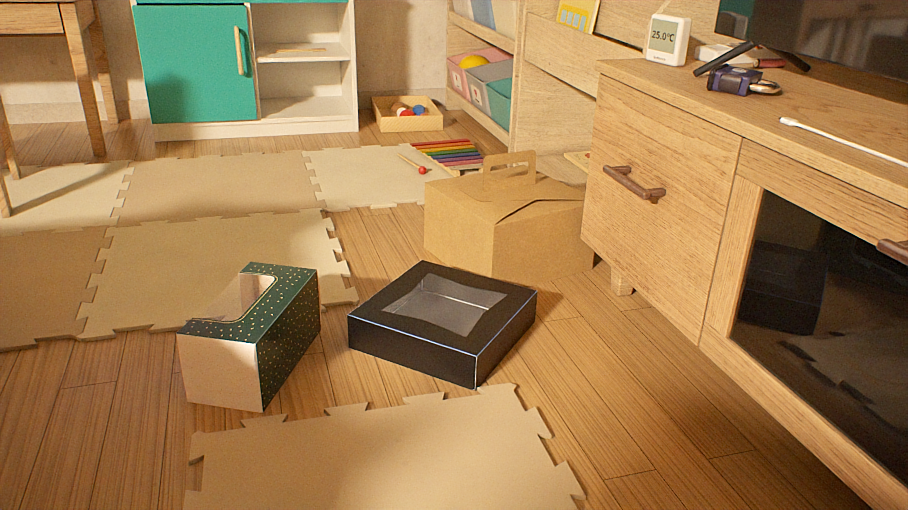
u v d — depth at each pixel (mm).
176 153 2007
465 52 2436
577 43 1509
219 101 2077
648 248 1101
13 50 2141
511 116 1911
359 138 2183
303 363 1107
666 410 1025
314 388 1051
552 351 1154
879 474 726
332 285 1319
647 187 1086
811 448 813
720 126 898
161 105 2040
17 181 1756
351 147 2100
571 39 1535
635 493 878
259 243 1474
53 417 981
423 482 874
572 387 1068
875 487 733
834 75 1110
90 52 2199
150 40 1960
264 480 871
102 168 1856
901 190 660
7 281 1304
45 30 1798
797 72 1126
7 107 2193
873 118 879
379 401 1027
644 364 1128
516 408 1007
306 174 1857
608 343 1180
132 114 2300
